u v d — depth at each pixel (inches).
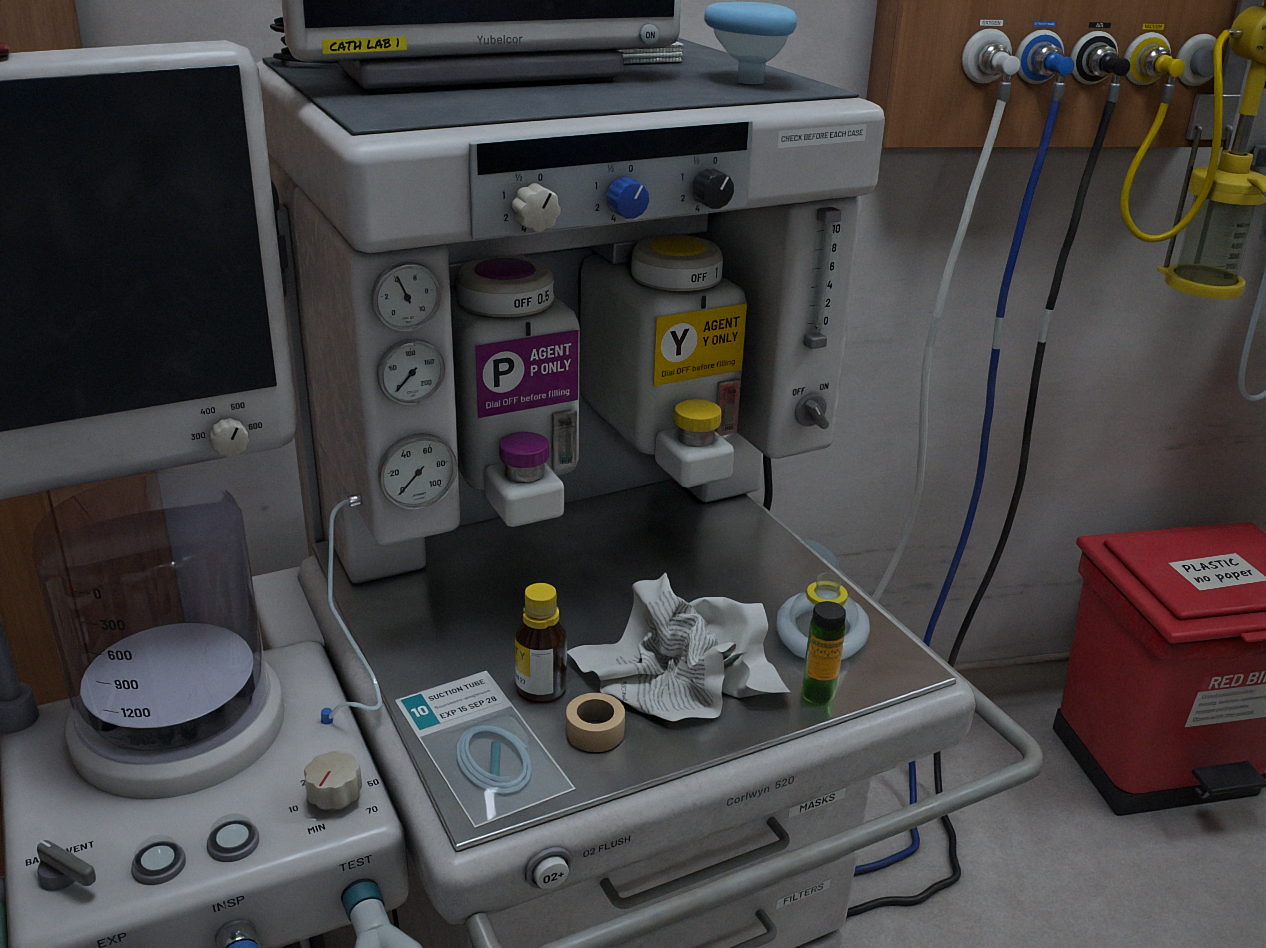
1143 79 68.56
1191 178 70.01
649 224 48.94
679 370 47.31
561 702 43.69
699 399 47.63
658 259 46.04
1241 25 65.54
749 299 49.18
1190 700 79.95
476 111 39.66
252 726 41.10
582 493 56.88
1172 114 70.40
